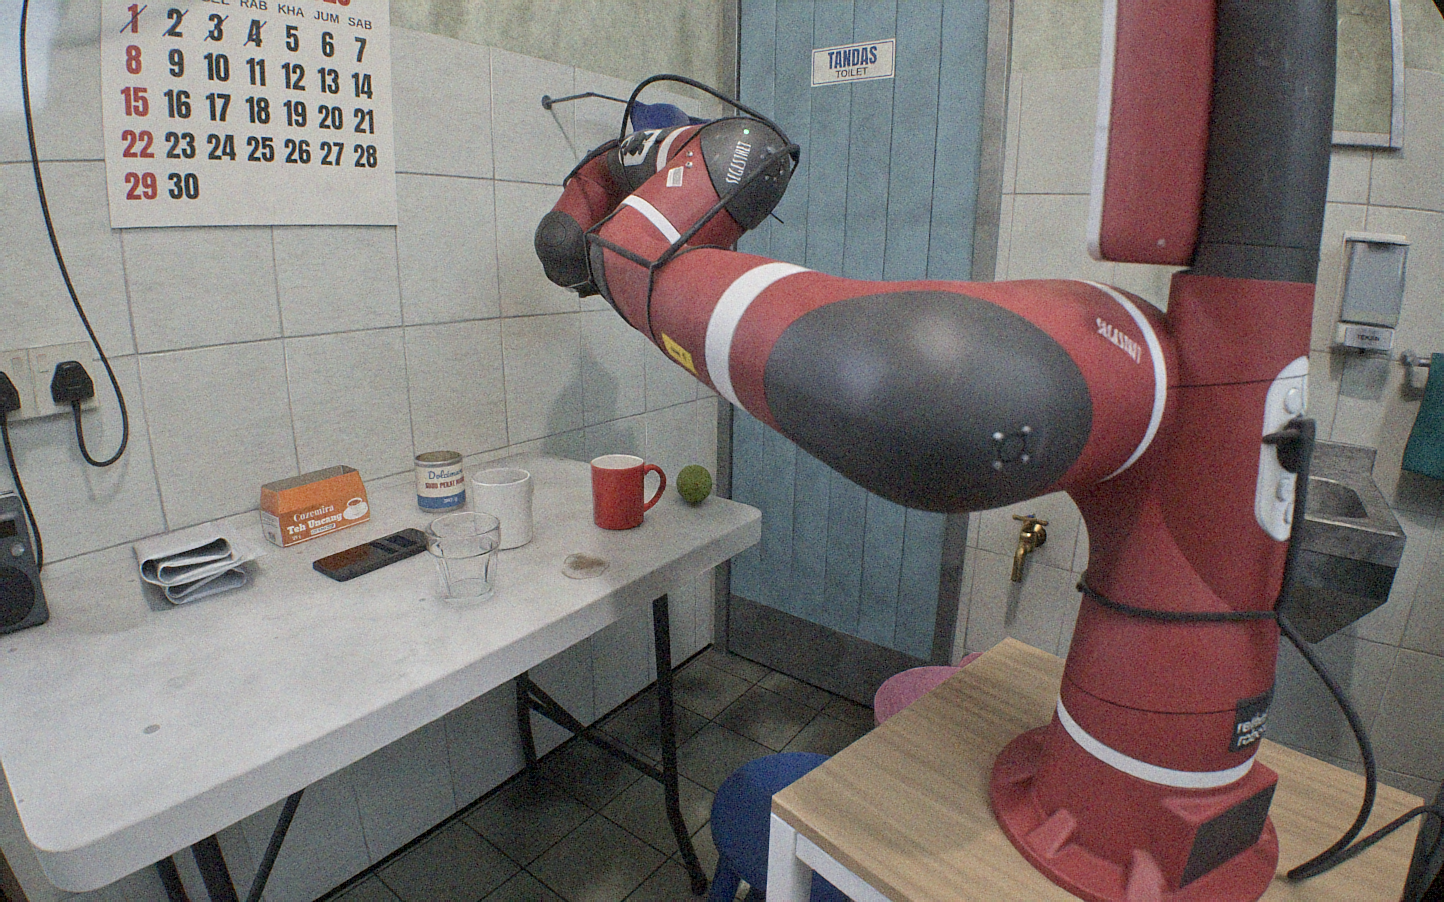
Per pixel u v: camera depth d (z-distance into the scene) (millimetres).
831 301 403
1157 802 426
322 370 1100
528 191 1358
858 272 1614
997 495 364
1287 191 354
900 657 1743
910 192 1507
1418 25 924
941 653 1661
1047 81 1315
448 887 1266
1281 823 479
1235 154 364
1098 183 351
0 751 508
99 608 767
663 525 1072
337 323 1107
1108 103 339
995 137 1369
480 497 956
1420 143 974
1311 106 341
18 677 617
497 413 1388
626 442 1699
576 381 1539
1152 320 416
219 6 873
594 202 1028
